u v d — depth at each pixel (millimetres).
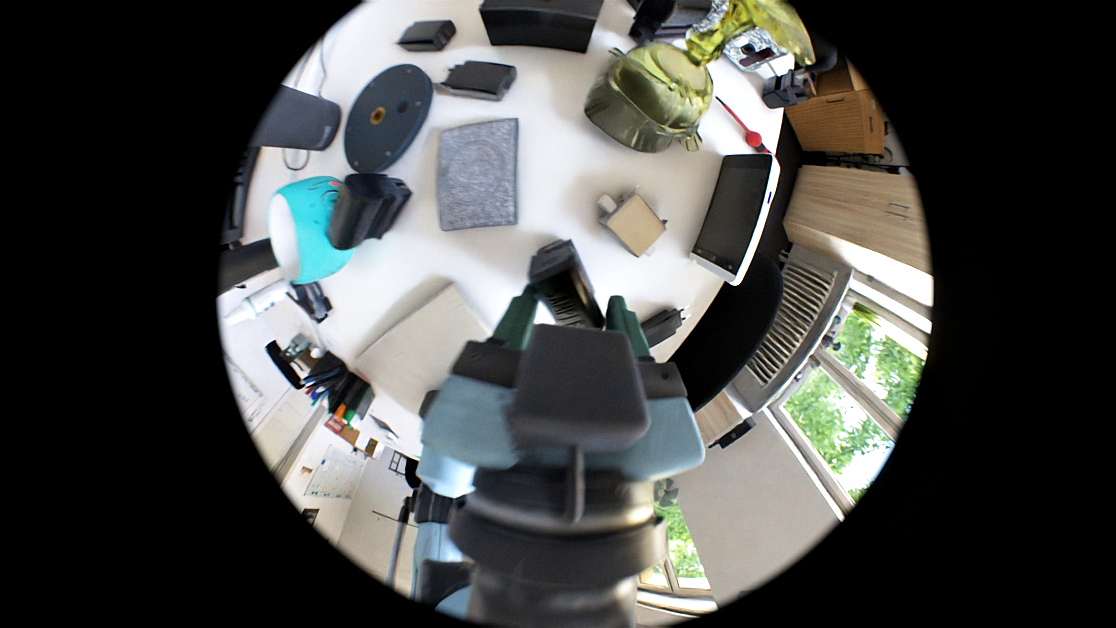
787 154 732
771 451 606
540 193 172
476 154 128
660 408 55
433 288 196
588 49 95
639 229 171
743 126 130
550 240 194
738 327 248
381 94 59
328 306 155
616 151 160
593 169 167
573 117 139
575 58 102
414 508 72
